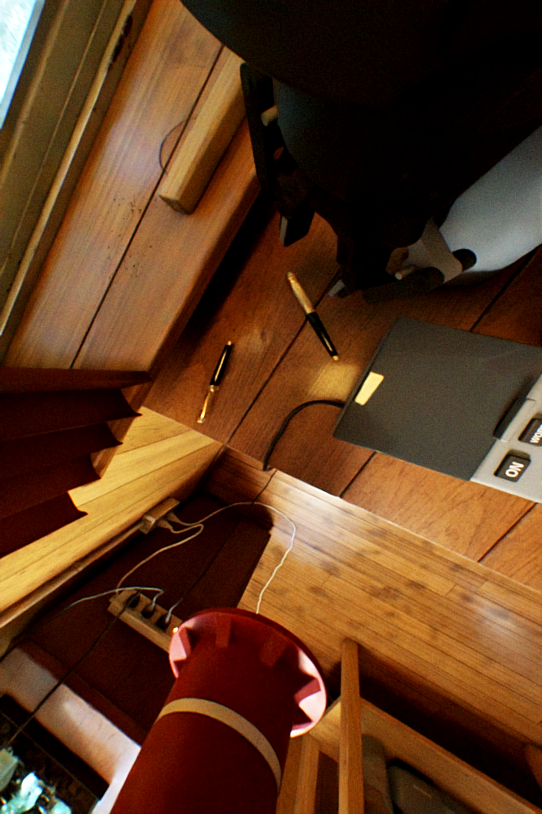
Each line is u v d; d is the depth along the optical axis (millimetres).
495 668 943
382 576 1022
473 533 275
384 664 1040
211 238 242
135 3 234
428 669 1000
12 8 2438
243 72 104
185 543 870
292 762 910
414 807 752
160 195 226
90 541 597
